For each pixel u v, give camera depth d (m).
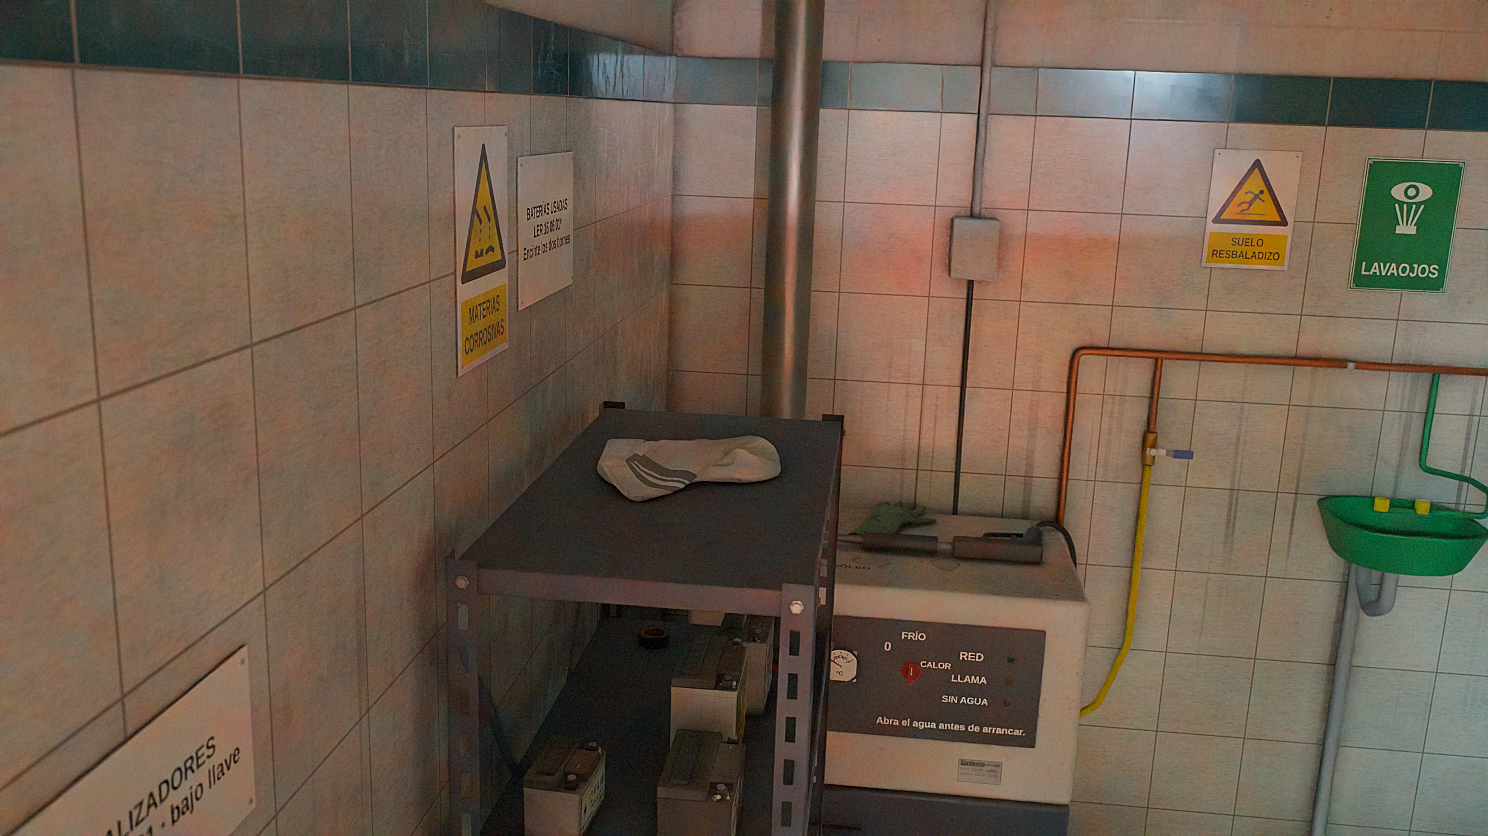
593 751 1.612
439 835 1.537
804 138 2.635
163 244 0.873
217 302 0.949
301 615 1.123
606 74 2.175
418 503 1.397
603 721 1.870
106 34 0.793
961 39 2.788
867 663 2.500
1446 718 2.993
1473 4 2.661
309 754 1.156
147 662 0.884
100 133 0.796
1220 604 2.993
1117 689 3.067
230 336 0.971
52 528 0.772
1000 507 3.000
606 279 2.281
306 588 1.129
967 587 2.488
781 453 1.918
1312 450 2.891
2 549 0.729
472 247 1.518
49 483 0.767
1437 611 2.940
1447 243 2.759
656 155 2.697
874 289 2.921
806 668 1.380
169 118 0.871
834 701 2.525
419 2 1.307
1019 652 2.460
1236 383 2.877
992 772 2.525
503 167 1.621
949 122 2.822
